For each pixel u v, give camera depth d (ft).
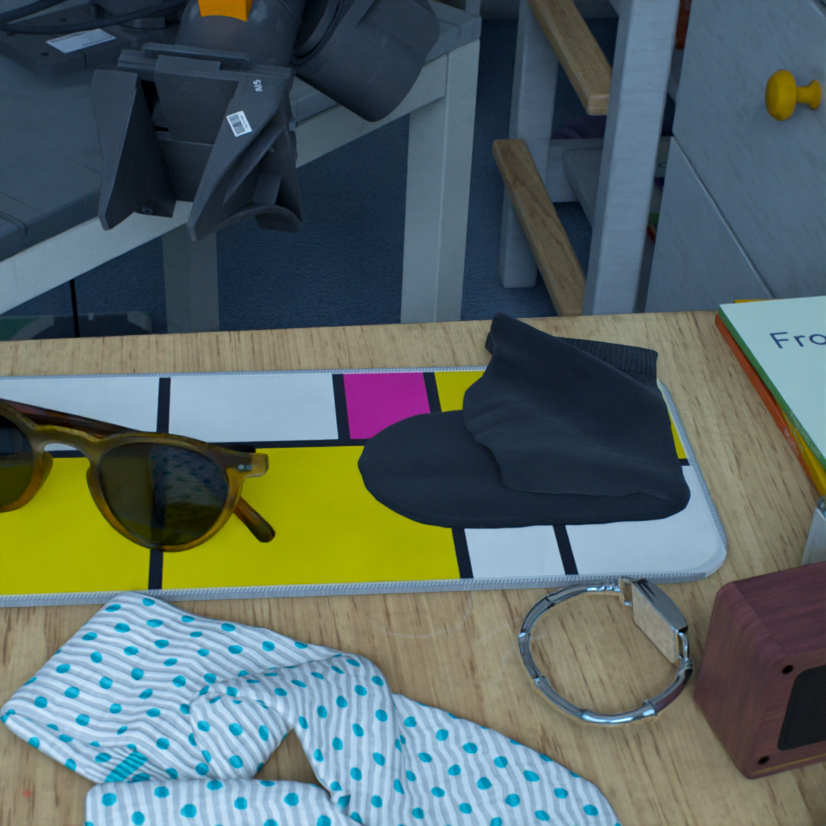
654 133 4.838
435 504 2.176
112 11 3.420
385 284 6.818
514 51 8.901
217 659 1.889
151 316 6.535
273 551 2.096
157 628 1.929
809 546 1.962
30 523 2.120
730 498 2.247
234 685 1.729
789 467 2.311
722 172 4.132
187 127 2.456
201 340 2.514
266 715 1.813
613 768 1.832
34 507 2.147
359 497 2.195
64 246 2.895
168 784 1.698
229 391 2.385
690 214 4.406
